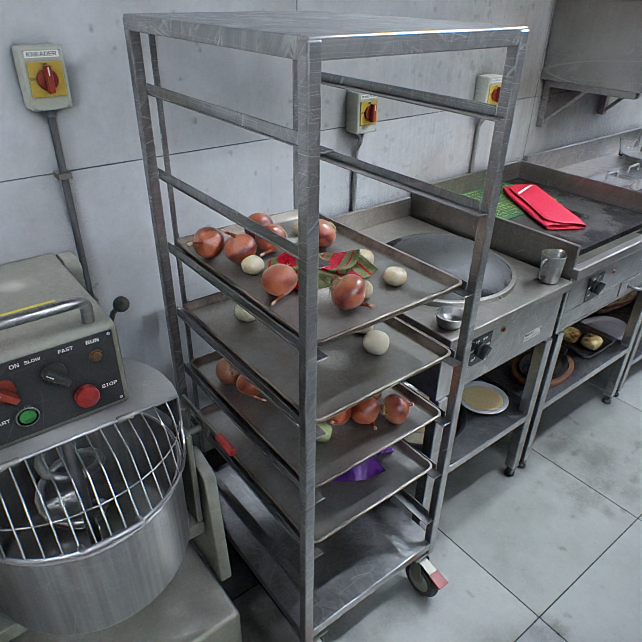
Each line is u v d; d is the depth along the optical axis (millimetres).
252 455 1555
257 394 1494
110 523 1332
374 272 1280
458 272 1628
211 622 1341
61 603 1005
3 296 1078
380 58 1837
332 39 741
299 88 760
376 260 1360
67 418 1026
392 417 1362
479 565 1827
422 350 1357
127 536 992
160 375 1172
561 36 2280
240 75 1564
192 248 1404
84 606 1022
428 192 1236
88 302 970
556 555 1861
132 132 1448
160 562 1103
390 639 1614
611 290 2012
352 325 1101
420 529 1695
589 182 2319
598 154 2926
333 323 1106
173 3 1379
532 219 2111
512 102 1025
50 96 1241
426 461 1516
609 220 2115
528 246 1849
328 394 1207
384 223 2134
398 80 1923
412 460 1547
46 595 991
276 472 1502
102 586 1015
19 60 1186
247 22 954
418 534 1680
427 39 841
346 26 905
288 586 1528
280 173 1784
